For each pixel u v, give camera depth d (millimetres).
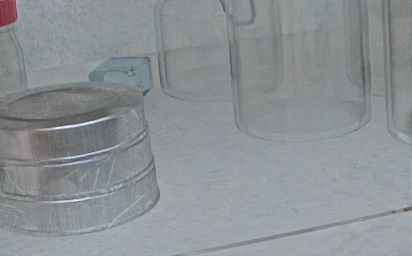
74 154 406
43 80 687
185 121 561
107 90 450
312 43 725
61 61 724
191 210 430
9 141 408
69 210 411
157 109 590
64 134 403
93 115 413
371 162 468
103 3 721
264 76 643
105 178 413
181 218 422
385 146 489
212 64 688
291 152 493
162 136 537
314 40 734
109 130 411
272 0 758
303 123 538
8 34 708
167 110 586
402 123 522
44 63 721
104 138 410
